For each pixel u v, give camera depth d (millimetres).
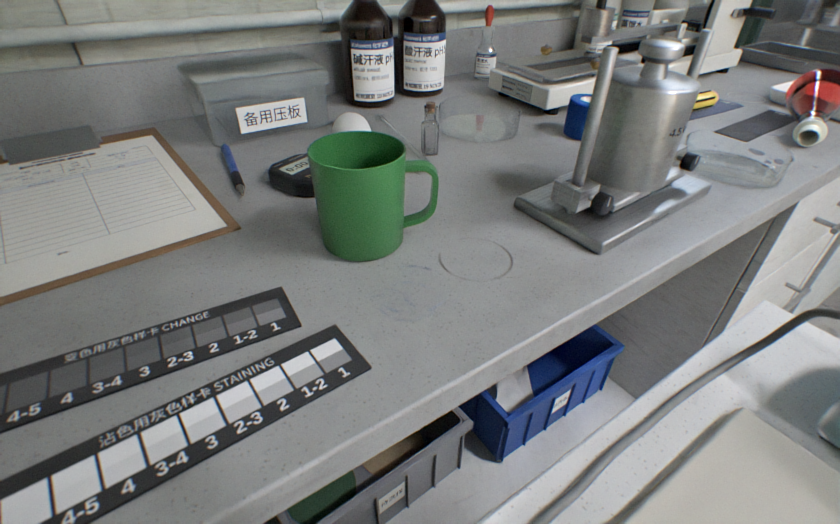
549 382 1147
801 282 1144
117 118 619
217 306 343
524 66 744
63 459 244
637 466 307
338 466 266
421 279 382
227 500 232
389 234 391
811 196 739
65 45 578
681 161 503
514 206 487
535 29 965
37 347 309
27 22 548
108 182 493
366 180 348
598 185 430
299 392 283
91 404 275
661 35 914
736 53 963
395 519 875
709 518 266
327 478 265
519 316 349
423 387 293
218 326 326
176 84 639
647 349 1046
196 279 372
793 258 922
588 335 1095
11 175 498
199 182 500
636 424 334
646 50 403
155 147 570
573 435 1033
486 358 314
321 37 755
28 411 266
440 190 510
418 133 646
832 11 1564
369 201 360
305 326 333
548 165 574
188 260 392
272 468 247
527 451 998
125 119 625
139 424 262
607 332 1130
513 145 622
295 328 330
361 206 361
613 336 1118
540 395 914
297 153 578
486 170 556
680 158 509
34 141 539
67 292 354
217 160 553
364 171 342
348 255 392
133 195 472
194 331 321
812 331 419
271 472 245
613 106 422
